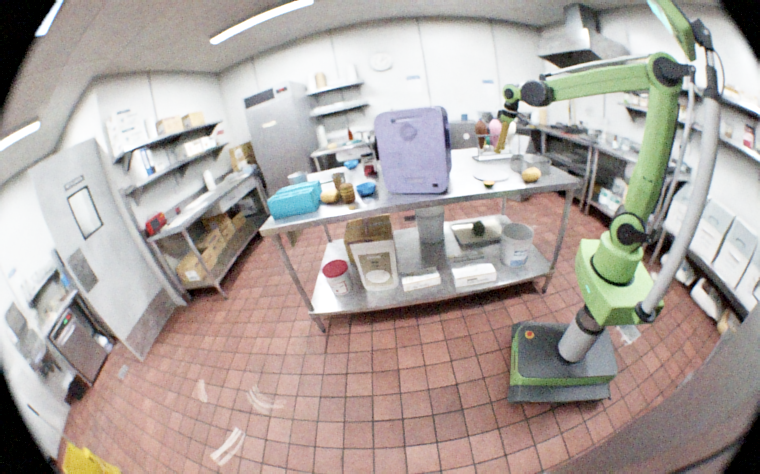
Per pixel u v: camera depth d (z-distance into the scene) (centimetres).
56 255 72.0
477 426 87.9
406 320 157.2
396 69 289.8
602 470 17.7
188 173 221.8
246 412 103.2
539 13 181.8
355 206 109.2
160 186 175.2
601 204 196.9
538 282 161.1
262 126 256.1
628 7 67.5
